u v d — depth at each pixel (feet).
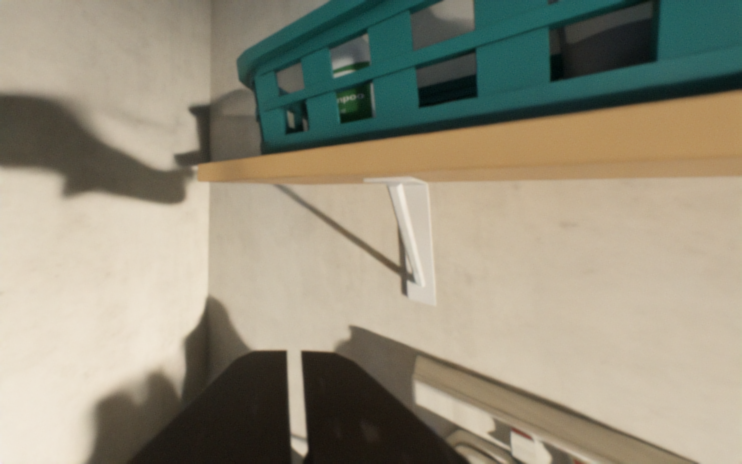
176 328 1.198
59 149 0.870
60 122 0.876
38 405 0.788
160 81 1.206
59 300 0.845
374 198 0.781
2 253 0.743
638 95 0.197
